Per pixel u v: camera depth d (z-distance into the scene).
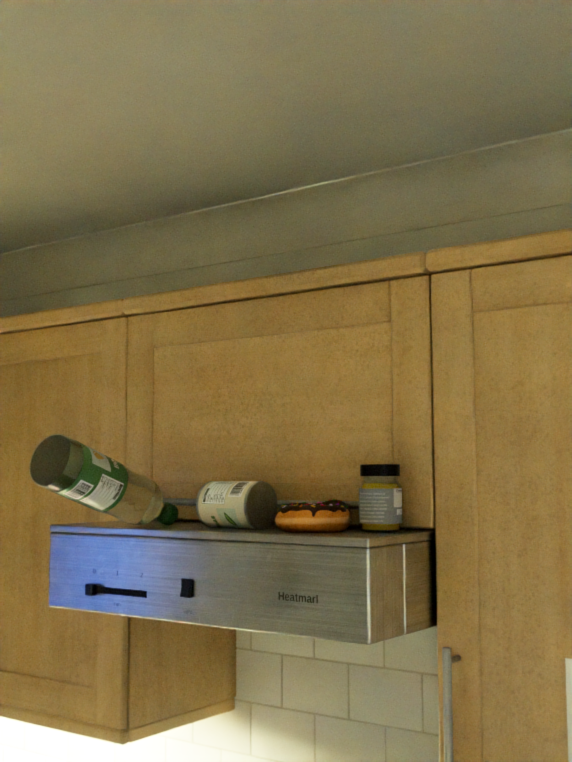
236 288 1.521
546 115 1.413
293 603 1.225
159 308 1.624
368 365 1.388
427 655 1.633
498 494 1.254
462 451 1.284
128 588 1.400
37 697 1.746
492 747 1.232
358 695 1.707
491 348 1.276
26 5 1.077
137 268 2.122
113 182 1.731
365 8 1.086
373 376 1.381
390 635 1.195
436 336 1.320
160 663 1.702
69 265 2.237
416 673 1.643
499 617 1.240
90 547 1.453
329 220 1.814
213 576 1.306
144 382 1.646
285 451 1.464
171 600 1.348
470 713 1.248
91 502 1.314
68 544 1.483
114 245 2.124
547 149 1.525
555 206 1.567
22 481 1.825
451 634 1.273
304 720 1.770
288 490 1.449
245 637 1.866
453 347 1.304
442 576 1.287
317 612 1.202
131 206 1.887
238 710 1.862
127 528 1.411
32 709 1.751
